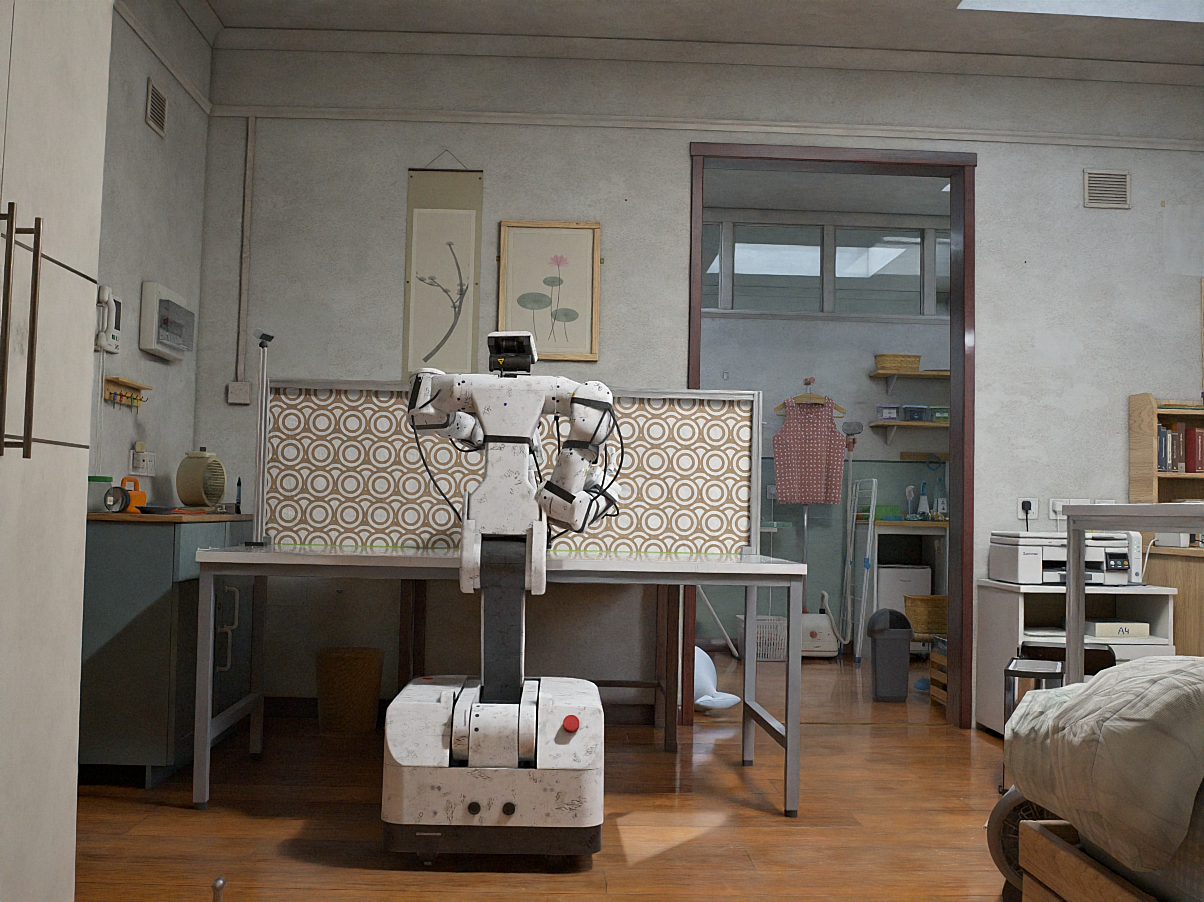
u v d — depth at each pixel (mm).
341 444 4173
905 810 3554
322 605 4908
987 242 5079
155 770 3626
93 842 3003
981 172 5094
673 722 4401
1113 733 1473
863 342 7735
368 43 5022
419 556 3428
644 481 4222
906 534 7680
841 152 5062
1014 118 5112
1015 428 5041
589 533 4202
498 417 3255
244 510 4918
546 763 2878
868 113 5091
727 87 5077
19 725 1893
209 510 4442
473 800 2863
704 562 3465
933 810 3559
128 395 4114
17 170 1839
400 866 2892
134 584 3609
